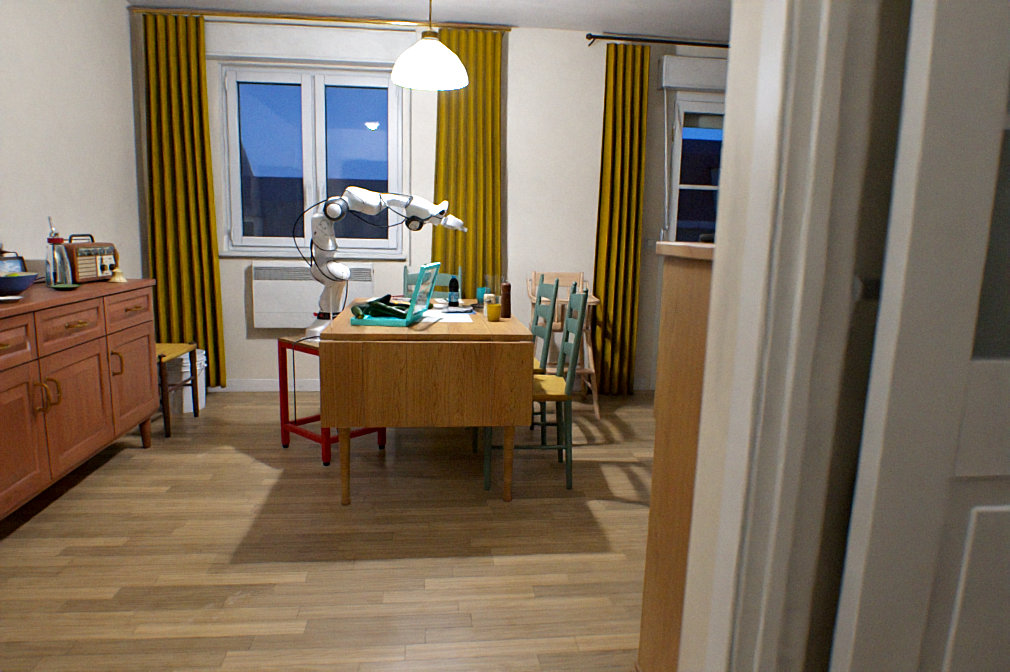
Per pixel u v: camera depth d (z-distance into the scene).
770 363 0.813
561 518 2.629
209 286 4.166
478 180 4.255
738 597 0.879
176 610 1.920
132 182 3.997
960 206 0.761
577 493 2.886
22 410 2.156
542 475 3.089
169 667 1.668
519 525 2.558
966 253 0.772
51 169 3.109
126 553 2.242
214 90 4.118
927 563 0.846
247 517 2.557
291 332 4.450
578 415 4.115
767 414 0.825
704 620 0.988
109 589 2.016
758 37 0.832
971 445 0.820
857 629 0.855
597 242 4.419
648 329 4.744
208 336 4.194
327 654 1.747
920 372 0.795
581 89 4.383
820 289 0.791
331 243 3.155
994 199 0.781
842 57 0.743
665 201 4.588
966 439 0.818
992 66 0.734
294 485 2.888
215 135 4.167
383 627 1.876
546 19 4.093
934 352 0.792
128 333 2.951
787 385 0.819
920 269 0.771
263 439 3.494
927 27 0.729
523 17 4.066
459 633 1.858
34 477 2.222
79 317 2.528
